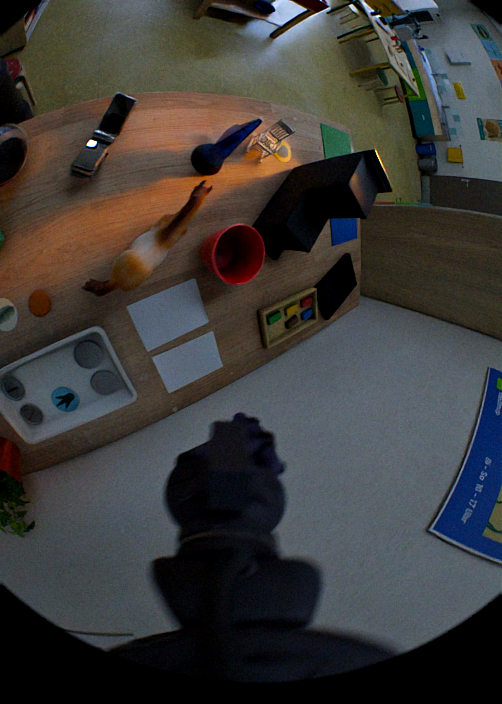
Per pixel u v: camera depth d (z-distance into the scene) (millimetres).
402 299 783
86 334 311
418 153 3041
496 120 1365
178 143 332
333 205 398
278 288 577
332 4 957
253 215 474
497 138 1584
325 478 308
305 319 651
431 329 626
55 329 295
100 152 239
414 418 366
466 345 506
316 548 196
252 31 875
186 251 412
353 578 133
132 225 338
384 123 2177
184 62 805
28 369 266
